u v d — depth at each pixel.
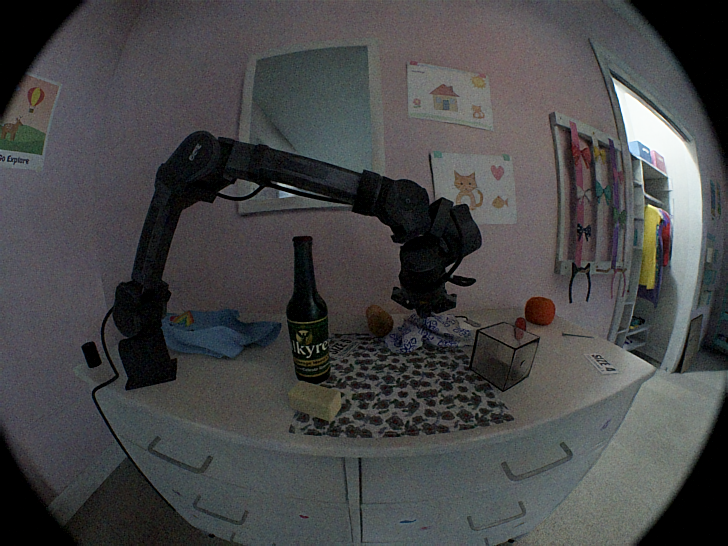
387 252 0.631
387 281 0.647
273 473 0.254
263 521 0.306
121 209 0.632
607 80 0.408
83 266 0.597
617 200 0.513
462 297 0.648
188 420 0.222
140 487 0.491
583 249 0.594
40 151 0.275
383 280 0.647
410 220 0.261
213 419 0.234
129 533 0.258
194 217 0.631
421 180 0.588
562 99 0.487
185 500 0.325
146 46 0.470
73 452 0.334
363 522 0.281
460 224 0.278
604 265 0.568
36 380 0.284
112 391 0.229
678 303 0.762
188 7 0.431
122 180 0.608
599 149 0.510
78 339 0.543
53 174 0.373
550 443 0.231
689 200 0.534
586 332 0.395
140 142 0.577
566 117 0.476
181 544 0.331
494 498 0.263
